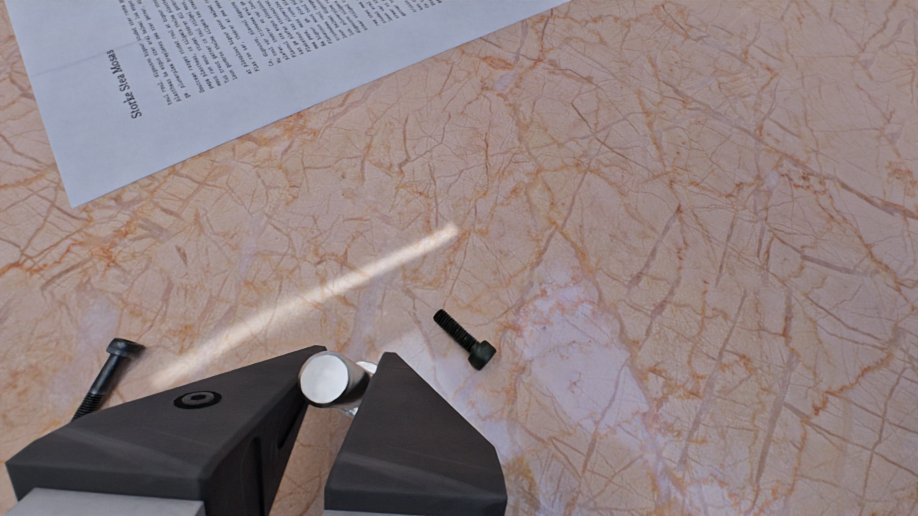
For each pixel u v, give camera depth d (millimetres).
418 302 147
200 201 156
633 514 126
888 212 181
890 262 171
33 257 142
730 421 139
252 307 142
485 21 208
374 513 53
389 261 153
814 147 193
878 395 147
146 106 171
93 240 146
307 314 142
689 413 139
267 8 199
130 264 144
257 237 152
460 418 74
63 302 137
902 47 230
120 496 50
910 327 159
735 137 191
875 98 211
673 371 145
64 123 165
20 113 165
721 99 200
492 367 140
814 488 133
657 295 156
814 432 140
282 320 141
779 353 151
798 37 225
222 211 155
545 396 138
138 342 134
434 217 161
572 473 129
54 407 124
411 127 178
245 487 66
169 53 183
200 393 71
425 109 182
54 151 159
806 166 188
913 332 158
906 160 195
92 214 150
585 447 133
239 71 182
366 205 161
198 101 174
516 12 212
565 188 172
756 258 166
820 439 139
